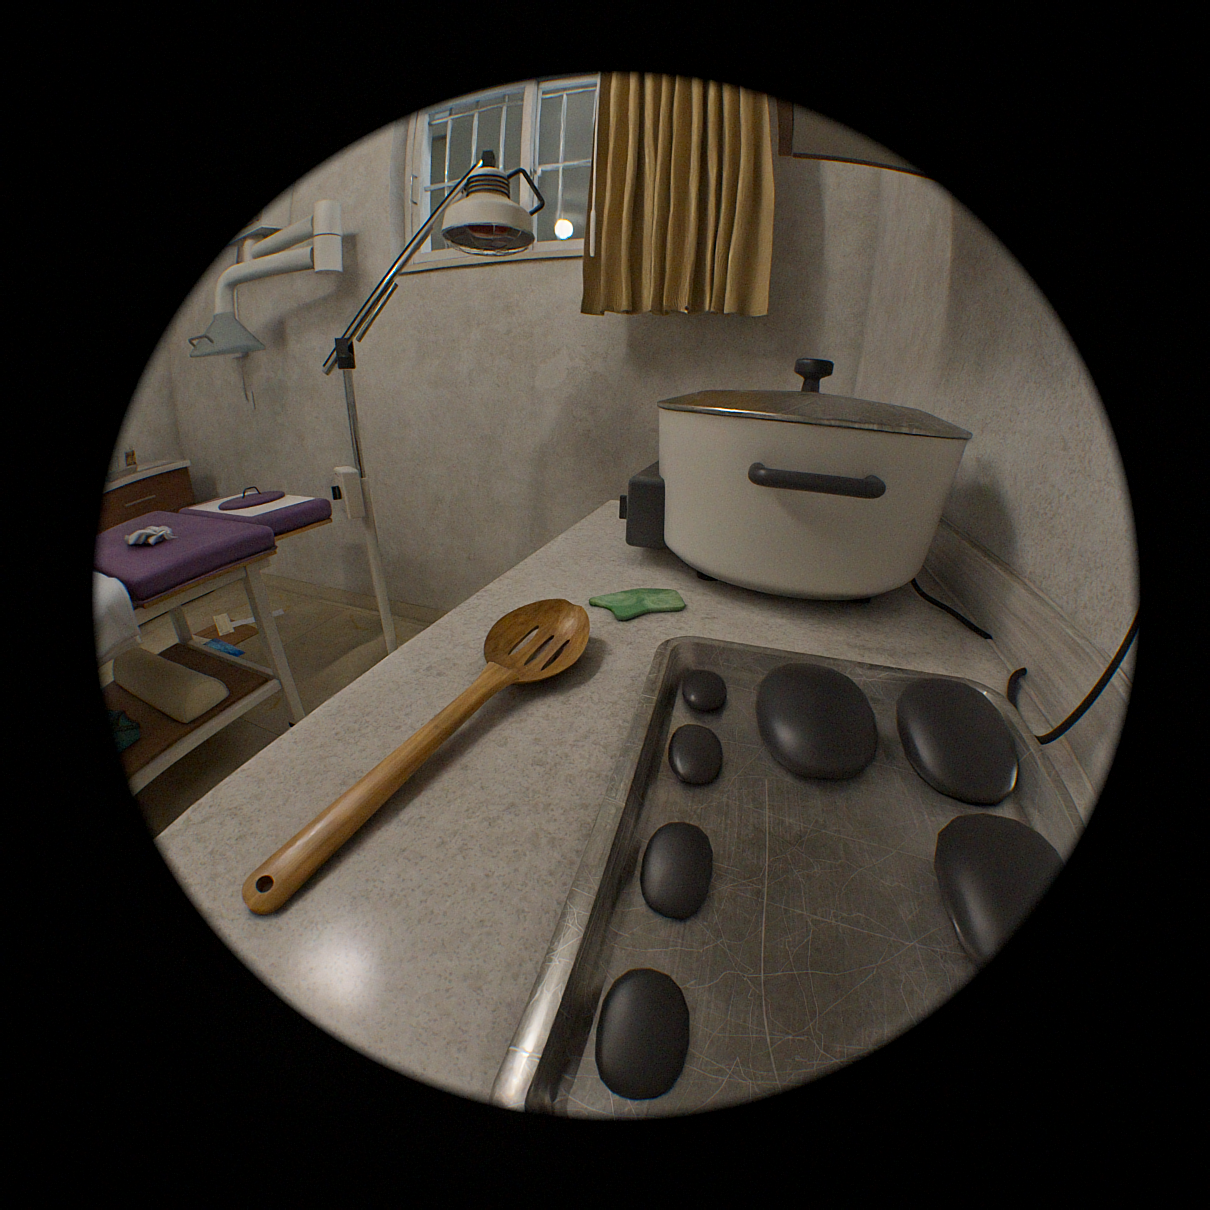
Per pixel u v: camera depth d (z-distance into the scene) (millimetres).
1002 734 232
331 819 190
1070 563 305
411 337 1577
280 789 214
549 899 176
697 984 145
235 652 1779
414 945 154
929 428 335
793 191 1089
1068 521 311
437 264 1429
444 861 188
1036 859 153
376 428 1774
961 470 525
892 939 156
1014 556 389
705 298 1128
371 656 1823
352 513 1164
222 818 192
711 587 473
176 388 2047
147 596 878
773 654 315
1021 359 390
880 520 368
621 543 594
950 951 147
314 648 1851
